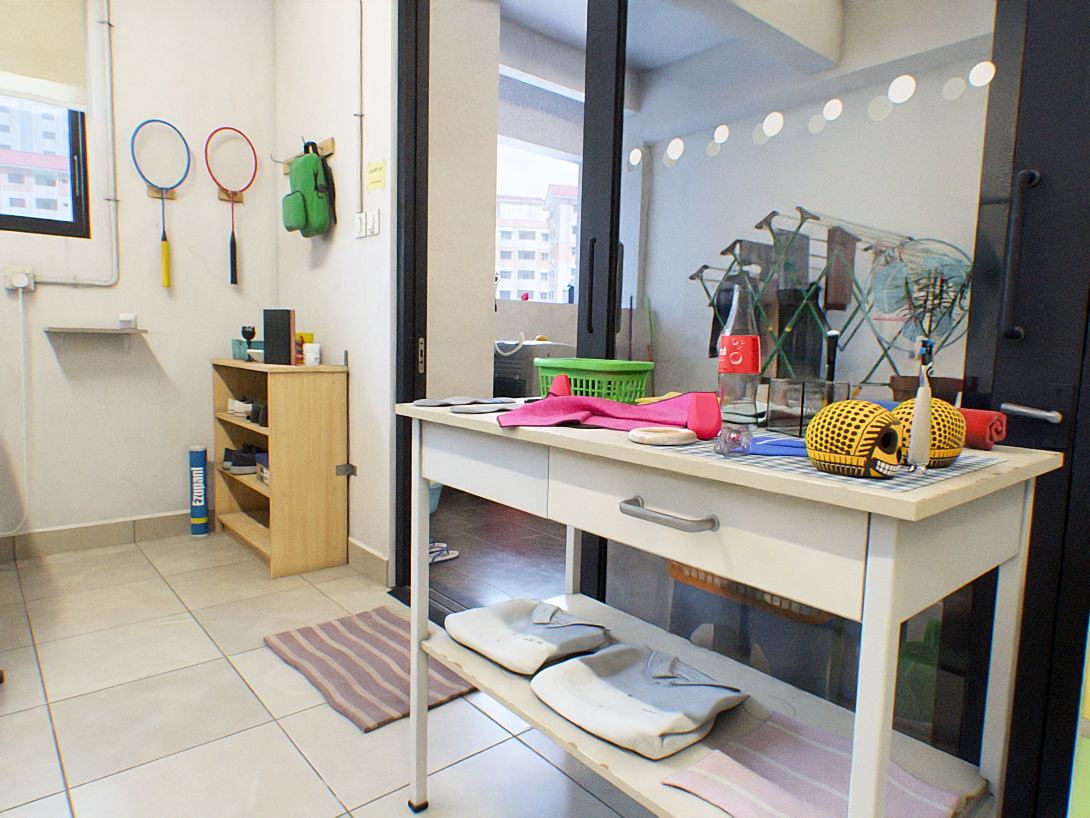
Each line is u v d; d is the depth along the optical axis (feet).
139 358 9.326
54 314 8.667
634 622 4.508
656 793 2.804
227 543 9.528
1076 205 3.040
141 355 9.338
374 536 8.280
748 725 3.324
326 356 9.129
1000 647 2.896
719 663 3.962
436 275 12.225
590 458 2.928
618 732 3.068
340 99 8.445
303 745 4.912
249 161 10.005
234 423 9.992
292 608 7.344
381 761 4.752
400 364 7.760
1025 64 3.159
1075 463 3.064
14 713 5.216
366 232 8.062
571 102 19.586
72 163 8.726
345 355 8.653
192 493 9.668
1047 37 3.092
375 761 4.750
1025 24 3.179
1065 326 3.090
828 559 2.131
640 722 3.036
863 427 2.077
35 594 7.534
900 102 3.625
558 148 19.424
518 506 3.335
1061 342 3.104
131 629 6.724
